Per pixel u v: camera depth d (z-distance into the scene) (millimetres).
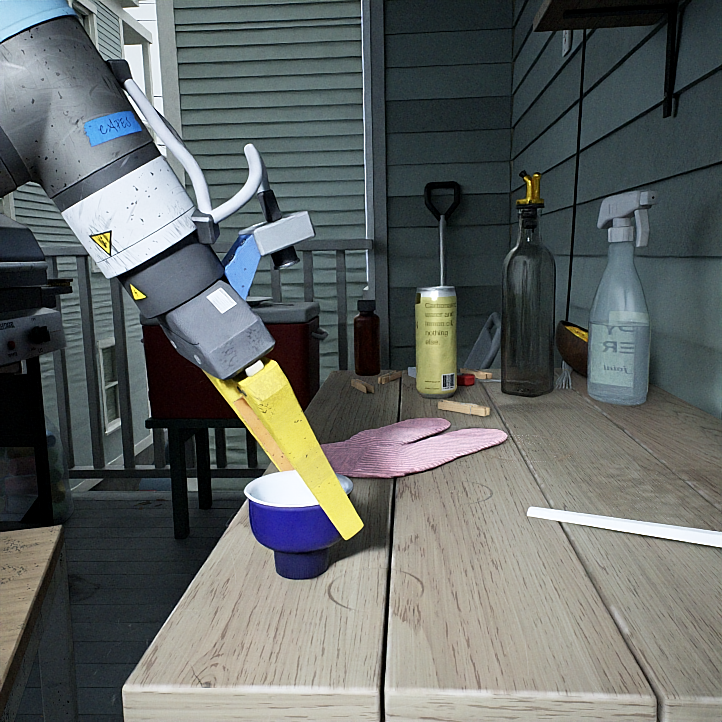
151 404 2403
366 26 2613
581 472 659
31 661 485
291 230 416
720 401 898
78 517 2709
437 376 991
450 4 2599
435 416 896
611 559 474
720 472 652
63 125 347
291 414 388
